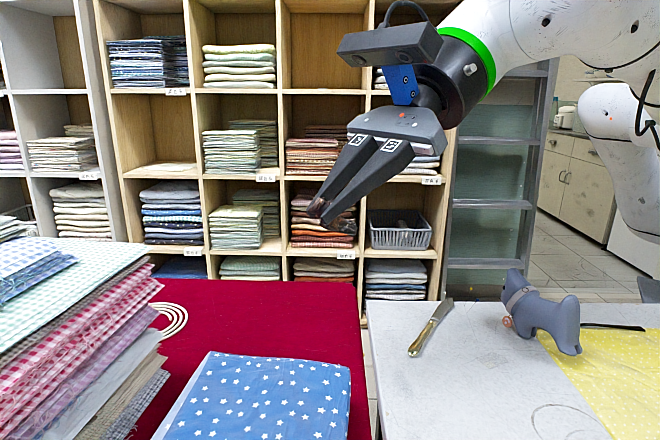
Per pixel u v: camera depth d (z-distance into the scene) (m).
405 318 0.599
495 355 0.514
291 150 1.581
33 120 1.645
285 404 0.342
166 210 1.734
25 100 1.596
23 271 0.311
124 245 0.415
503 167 1.925
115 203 1.708
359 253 1.715
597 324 0.569
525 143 1.732
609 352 0.518
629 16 0.350
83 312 0.322
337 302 0.637
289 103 1.746
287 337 0.545
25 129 1.602
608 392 0.446
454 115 0.449
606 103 0.705
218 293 0.661
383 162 0.395
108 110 1.535
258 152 1.669
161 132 1.895
